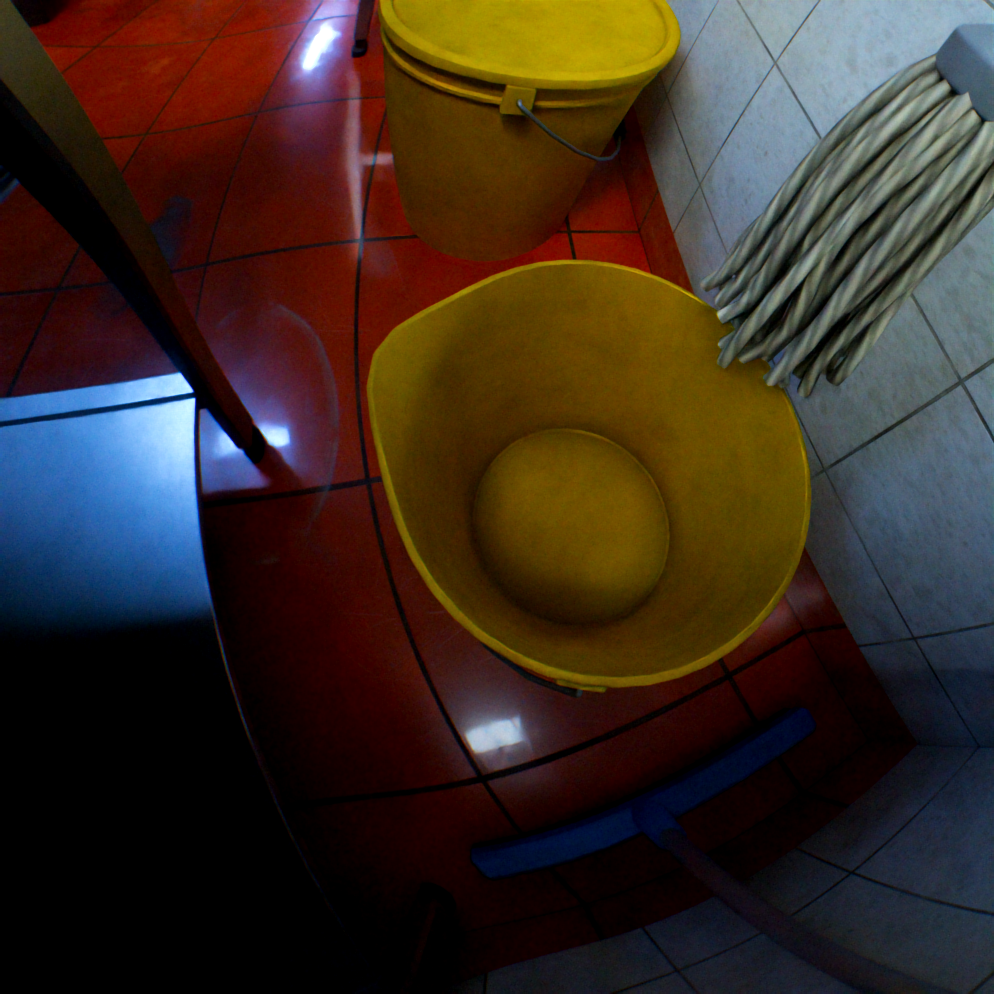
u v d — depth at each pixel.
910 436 0.423
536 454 0.465
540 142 0.416
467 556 0.306
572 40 0.399
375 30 0.478
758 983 0.097
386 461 0.186
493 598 0.292
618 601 0.441
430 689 0.246
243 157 0.209
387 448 0.194
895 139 0.231
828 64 0.442
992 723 0.393
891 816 0.330
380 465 0.182
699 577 0.421
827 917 0.189
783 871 0.267
